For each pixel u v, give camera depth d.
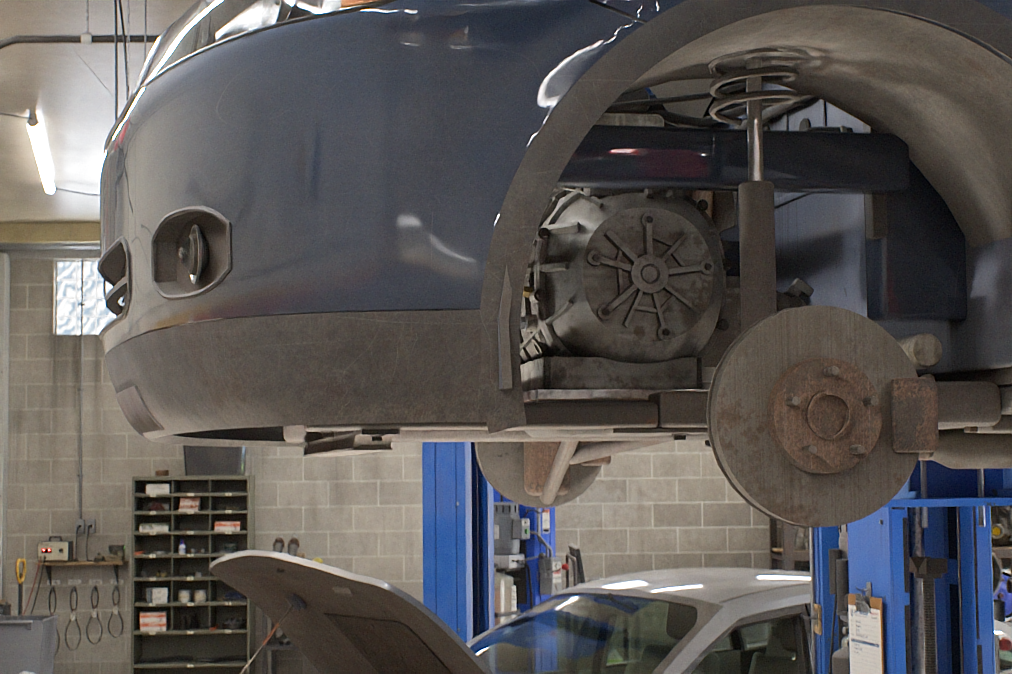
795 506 2.370
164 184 2.459
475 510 9.114
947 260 2.861
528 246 2.229
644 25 2.265
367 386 2.260
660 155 2.716
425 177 2.244
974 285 2.837
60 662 14.471
